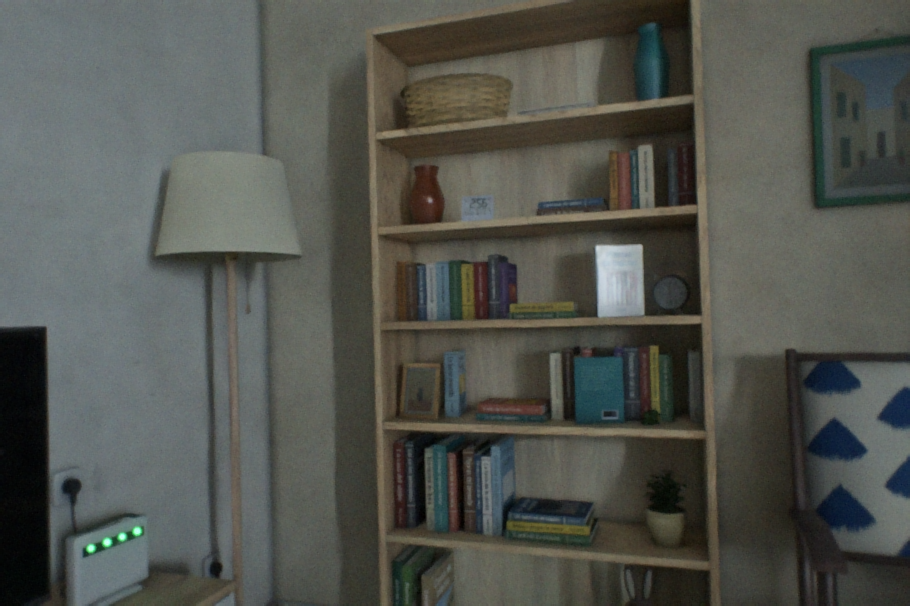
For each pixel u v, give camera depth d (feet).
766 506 6.539
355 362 7.924
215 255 6.885
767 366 6.546
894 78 6.208
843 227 6.353
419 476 7.006
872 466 5.584
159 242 5.967
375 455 7.834
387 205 6.987
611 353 6.938
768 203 6.556
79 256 5.706
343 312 7.979
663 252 6.787
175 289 6.792
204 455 7.127
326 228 8.059
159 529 6.480
